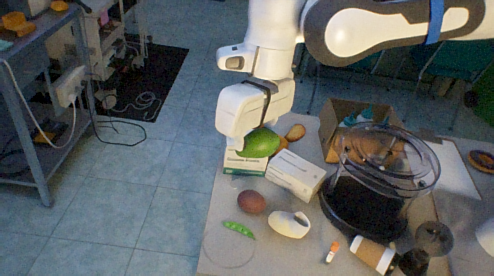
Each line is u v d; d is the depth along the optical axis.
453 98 3.259
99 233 1.667
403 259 0.853
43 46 1.477
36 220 1.676
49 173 1.697
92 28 2.054
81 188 1.863
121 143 2.180
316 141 1.216
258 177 1.041
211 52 3.339
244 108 0.571
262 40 0.549
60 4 1.635
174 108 2.546
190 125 2.415
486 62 2.471
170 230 1.733
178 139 2.282
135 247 1.635
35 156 1.555
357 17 0.451
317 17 0.462
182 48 3.314
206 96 2.727
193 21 3.887
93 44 2.118
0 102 2.337
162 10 4.026
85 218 1.721
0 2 1.592
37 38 1.422
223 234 0.868
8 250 1.542
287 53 0.564
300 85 3.063
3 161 1.718
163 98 2.619
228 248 0.839
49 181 1.871
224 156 1.021
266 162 1.009
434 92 3.244
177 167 2.082
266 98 0.621
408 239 0.932
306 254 0.854
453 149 1.281
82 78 1.855
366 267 0.848
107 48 2.193
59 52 2.167
